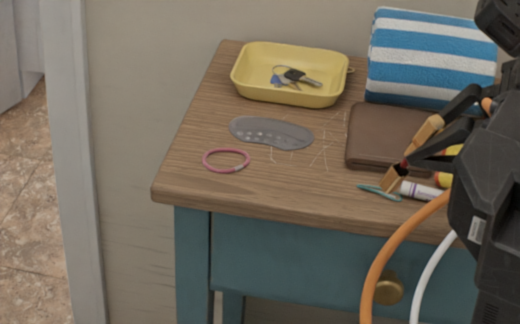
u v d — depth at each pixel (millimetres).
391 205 858
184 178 877
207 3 1121
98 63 1204
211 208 864
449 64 950
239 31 1137
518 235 352
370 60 965
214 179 878
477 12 640
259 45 1068
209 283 956
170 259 1394
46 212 2037
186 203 867
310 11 1102
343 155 924
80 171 1305
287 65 1064
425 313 914
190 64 1179
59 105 1241
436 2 1061
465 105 724
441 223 838
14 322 1738
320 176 891
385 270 888
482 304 378
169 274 1414
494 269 359
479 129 373
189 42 1160
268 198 858
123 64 1198
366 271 894
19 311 1765
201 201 862
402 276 889
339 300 924
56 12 1152
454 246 837
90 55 1199
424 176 894
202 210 892
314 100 980
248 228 889
